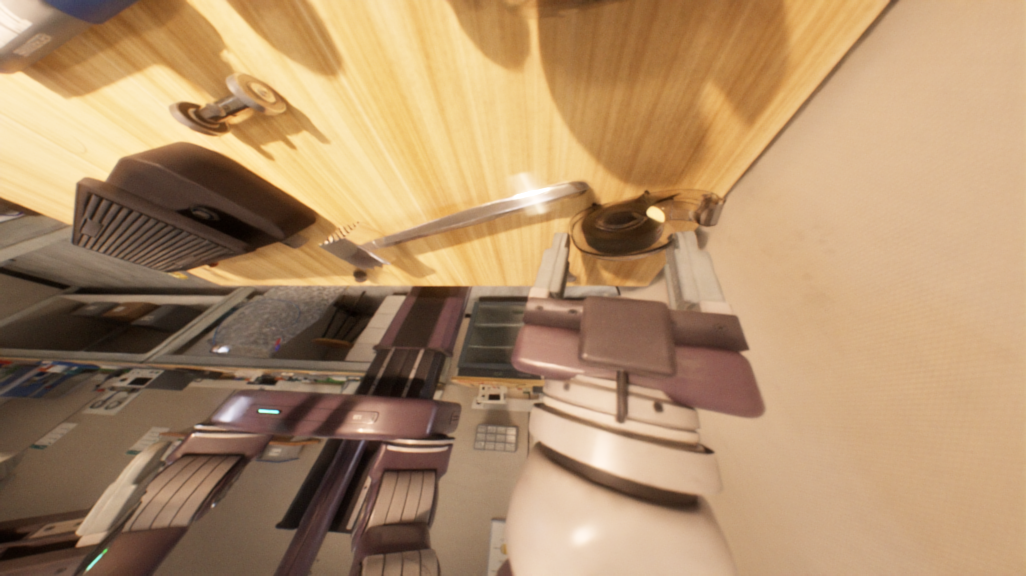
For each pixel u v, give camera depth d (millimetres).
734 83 121
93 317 2262
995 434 82
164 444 208
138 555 319
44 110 150
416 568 237
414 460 399
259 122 150
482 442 1506
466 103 134
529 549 65
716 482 70
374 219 223
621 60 115
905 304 102
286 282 355
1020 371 77
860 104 115
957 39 89
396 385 640
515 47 113
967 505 87
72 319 2389
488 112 138
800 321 142
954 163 89
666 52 112
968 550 87
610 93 127
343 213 218
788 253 149
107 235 190
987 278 83
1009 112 79
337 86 130
